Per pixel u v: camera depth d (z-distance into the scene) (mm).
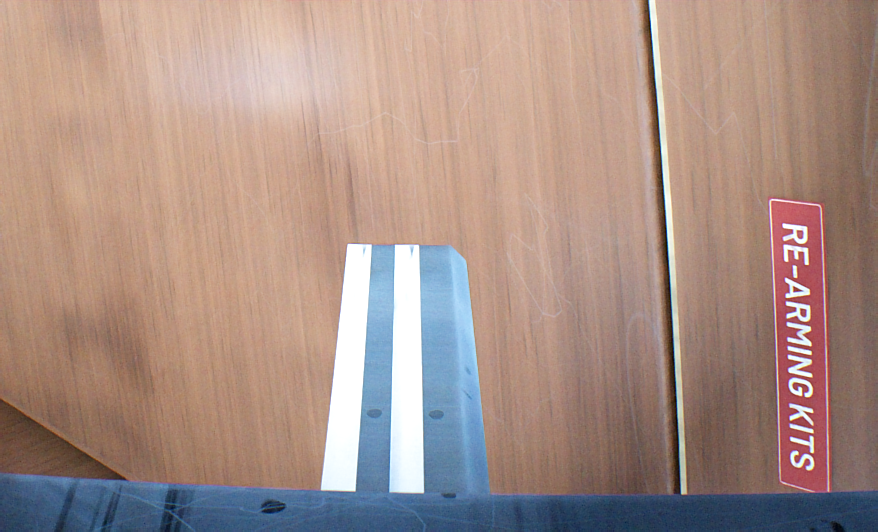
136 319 584
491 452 393
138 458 608
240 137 486
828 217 283
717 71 304
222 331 521
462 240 391
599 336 349
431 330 124
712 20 303
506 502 81
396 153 411
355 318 127
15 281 701
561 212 354
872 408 279
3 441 739
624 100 330
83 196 610
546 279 363
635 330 337
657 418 335
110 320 608
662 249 330
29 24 630
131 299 585
